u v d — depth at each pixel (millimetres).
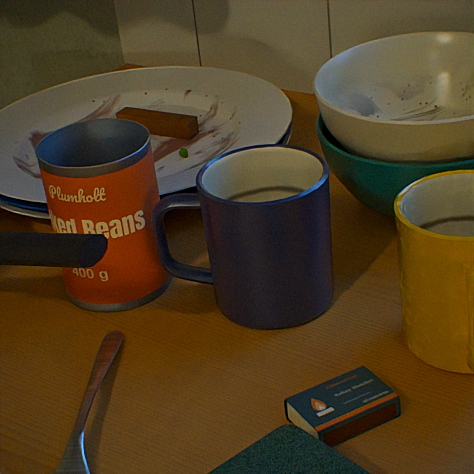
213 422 632
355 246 785
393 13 940
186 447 616
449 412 620
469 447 594
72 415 651
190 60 1096
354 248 782
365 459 593
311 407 612
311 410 609
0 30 1248
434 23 923
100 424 641
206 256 793
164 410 646
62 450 625
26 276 794
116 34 1148
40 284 783
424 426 612
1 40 1255
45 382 682
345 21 971
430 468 583
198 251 800
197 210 855
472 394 631
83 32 1175
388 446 600
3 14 1233
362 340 686
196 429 628
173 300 747
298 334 699
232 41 1054
